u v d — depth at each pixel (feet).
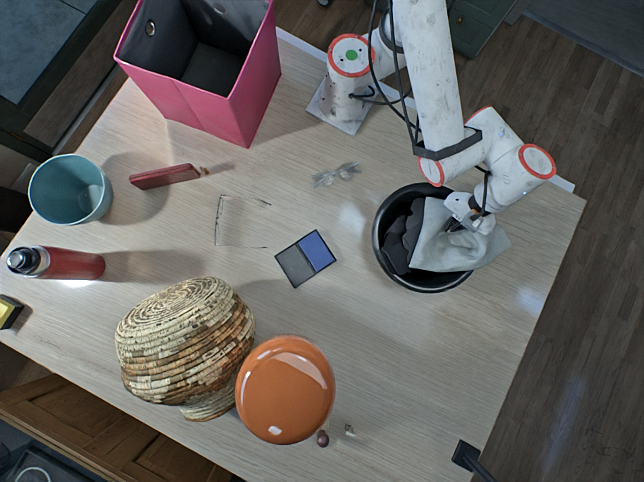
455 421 3.135
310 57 3.601
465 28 6.350
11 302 3.008
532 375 6.197
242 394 2.087
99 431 4.338
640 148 7.003
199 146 3.390
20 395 4.174
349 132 3.450
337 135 3.488
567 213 3.499
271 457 3.004
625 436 6.127
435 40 1.816
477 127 2.270
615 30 7.395
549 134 6.936
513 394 6.128
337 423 3.076
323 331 3.189
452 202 2.704
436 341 3.233
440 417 3.133
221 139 3.413
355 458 3.041
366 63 2.808
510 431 6.030
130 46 2.629
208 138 3.407
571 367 6.257
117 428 4.526
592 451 6.056
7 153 5.532
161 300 2.597
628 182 6.874
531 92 7.057
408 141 3.521
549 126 6.963
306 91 3.541
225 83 3.467
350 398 3.114
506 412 6.075
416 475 3.048
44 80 5.495
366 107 3.501
